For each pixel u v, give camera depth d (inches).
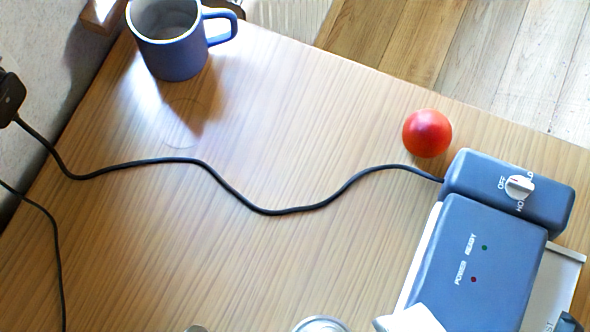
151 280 31.24
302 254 31.69
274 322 30.64
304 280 31.28
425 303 27.88
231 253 31.69
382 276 31.37
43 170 33.01
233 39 35.52
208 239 31.91
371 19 75.44
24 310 30.75
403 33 74.85
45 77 32.30
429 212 32.42
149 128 33.79
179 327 30.54
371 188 32.80
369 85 34.66
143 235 31.95
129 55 35.16
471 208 29.26
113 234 31.96
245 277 31.31
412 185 32.87
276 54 35.23
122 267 31.44
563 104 72.07
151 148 33.43
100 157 33.26
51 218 31.50
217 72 34.86
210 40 34.26
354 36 74.70
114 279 31.25
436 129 31.70
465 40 74.59
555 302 29.59
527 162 33.30
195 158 33.05
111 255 31.62
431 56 73.90
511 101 72.15
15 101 26.46
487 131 33.85
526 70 73.41
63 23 32.01
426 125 31.72
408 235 32.03
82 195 32.60
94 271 31.37
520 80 73.00
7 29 28.20
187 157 33.05
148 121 33.92
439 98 34.44
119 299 30.94
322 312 30.80
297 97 34.41
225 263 31.53
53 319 30.62
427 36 74.74
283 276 31.34
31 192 32.63
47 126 34.17
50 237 31.89
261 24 46.24
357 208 32.46
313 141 33.61
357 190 32.77
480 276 28.27
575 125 71.26
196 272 31.38
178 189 32.73
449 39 74.63
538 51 74.20
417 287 28.17
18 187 33.74
